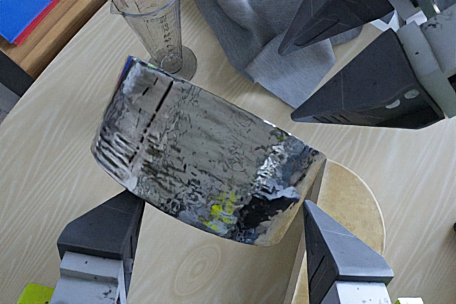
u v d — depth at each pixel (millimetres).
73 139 333
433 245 298
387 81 111
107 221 139
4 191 320
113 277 118
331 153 324
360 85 123
